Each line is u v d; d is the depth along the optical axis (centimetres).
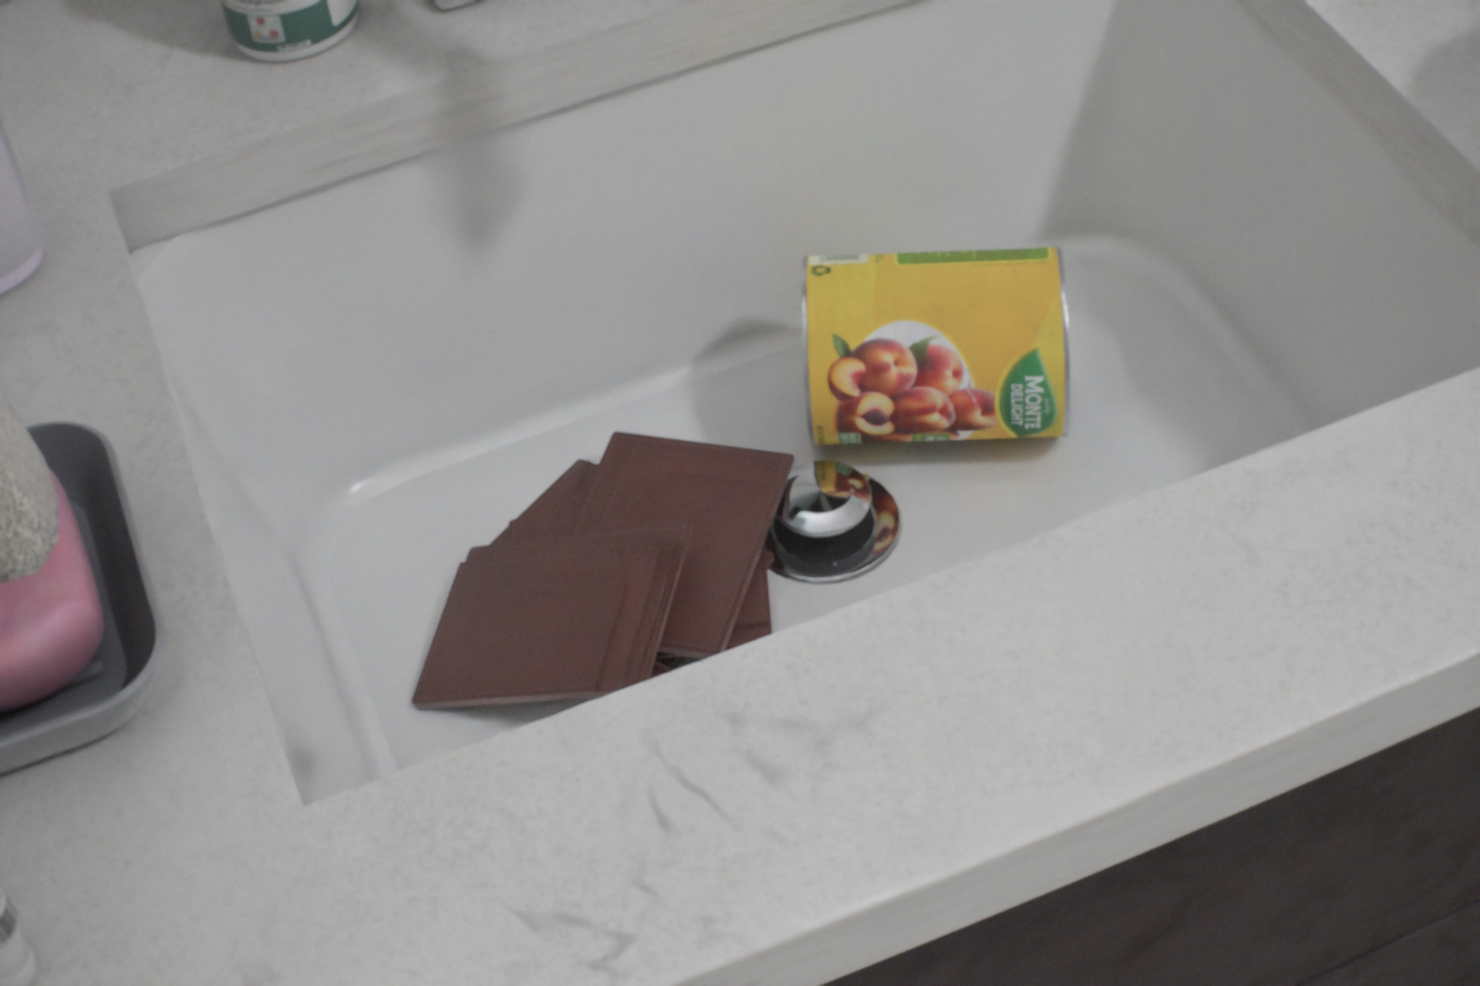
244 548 79.9
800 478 88.1
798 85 90.4
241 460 86.9
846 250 95.4
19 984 57.9
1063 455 90.5
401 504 91.8
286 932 58.9
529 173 88.3
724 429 93.1
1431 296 81.0
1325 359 88.2
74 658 62.9
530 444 93.5
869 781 60.6
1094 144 96.5
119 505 66.9
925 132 93.7
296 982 57.8
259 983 57.8
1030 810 59.5
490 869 59.7
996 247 98.1
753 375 95.1
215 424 85.5
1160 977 72.0
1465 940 80.5
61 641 62.2
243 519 82.7
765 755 61.5
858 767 61.0
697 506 87.3
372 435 92.0
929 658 63.3
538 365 93.1
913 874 58.5
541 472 92.3
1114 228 98.4
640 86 88.0
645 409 94.2
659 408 94.2
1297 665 61.9
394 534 90.7
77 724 61.7
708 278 93.8
